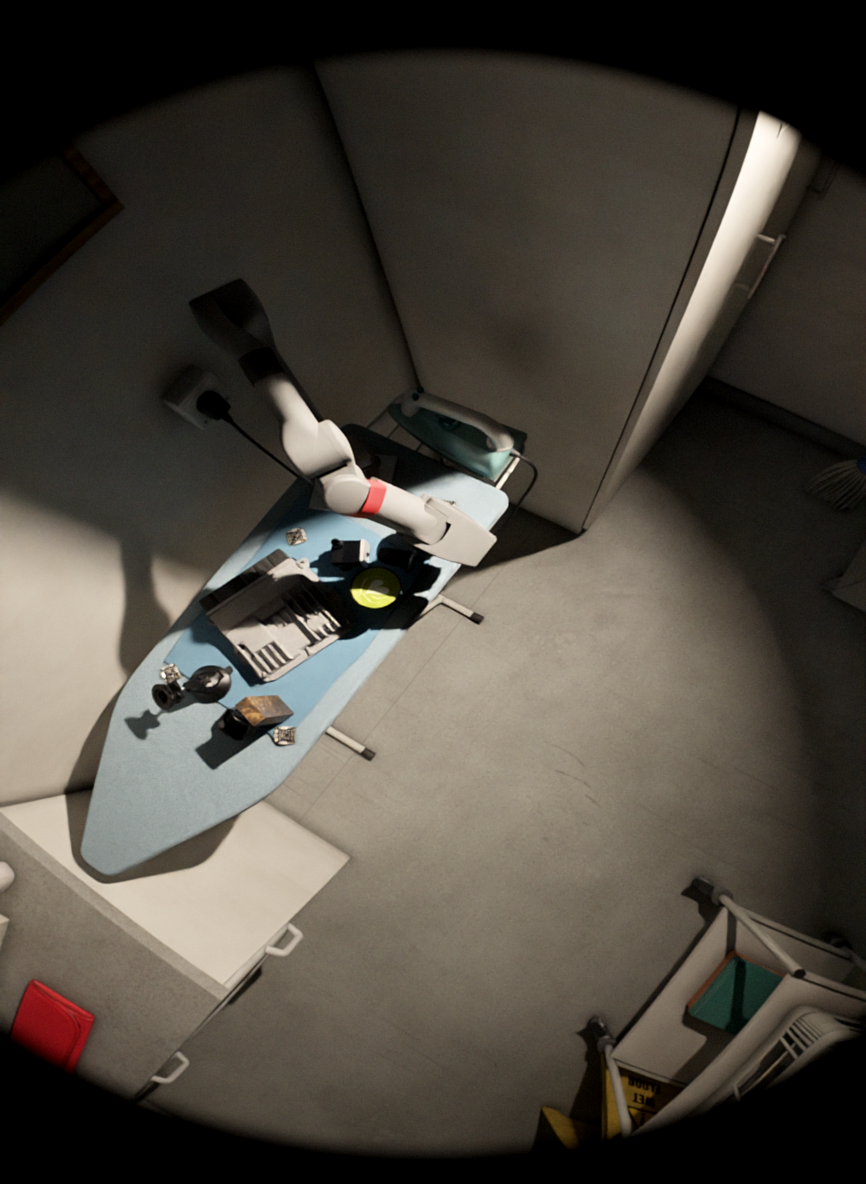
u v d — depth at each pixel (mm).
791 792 1657
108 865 998
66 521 814
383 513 778
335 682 1015
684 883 1644
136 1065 881
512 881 1710
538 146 583
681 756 1723
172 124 526
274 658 1014
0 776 1034
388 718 1862
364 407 1306
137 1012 904
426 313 1082
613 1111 1273
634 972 1605
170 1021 894
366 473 1054
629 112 480
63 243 533
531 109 532
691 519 1869
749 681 1742
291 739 1000
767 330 1534
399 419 1097
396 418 1106
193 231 663
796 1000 1014
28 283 529
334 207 819
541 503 1804
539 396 1174
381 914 1736
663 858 1668
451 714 1839
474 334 1070
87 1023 890
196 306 632
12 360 591
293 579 1020
